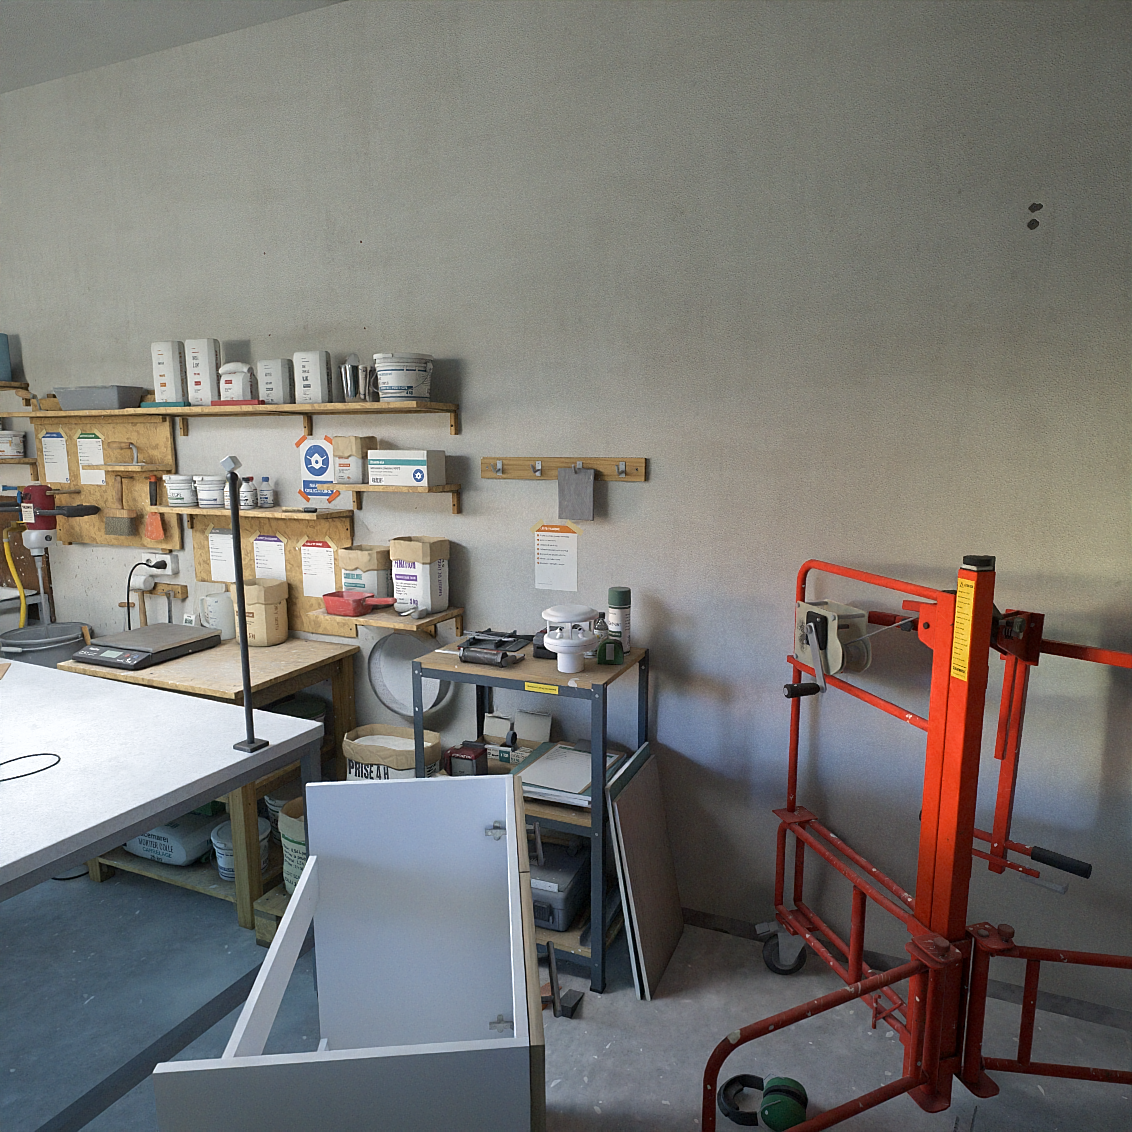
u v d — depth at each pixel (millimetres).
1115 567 1968
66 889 2793
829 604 2161
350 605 2578
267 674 2581
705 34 2157
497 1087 980
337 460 2672
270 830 2995
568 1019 2162
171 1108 944
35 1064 2012
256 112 2770
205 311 2995
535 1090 989
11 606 3435
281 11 2630
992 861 1894
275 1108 957
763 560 2308
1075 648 1767
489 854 1769
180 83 2882
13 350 3454
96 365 3267
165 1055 1777
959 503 2084
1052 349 1952
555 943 2300
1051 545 2015
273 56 2709
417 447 2715
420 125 2531
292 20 2658
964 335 2022
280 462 2961
